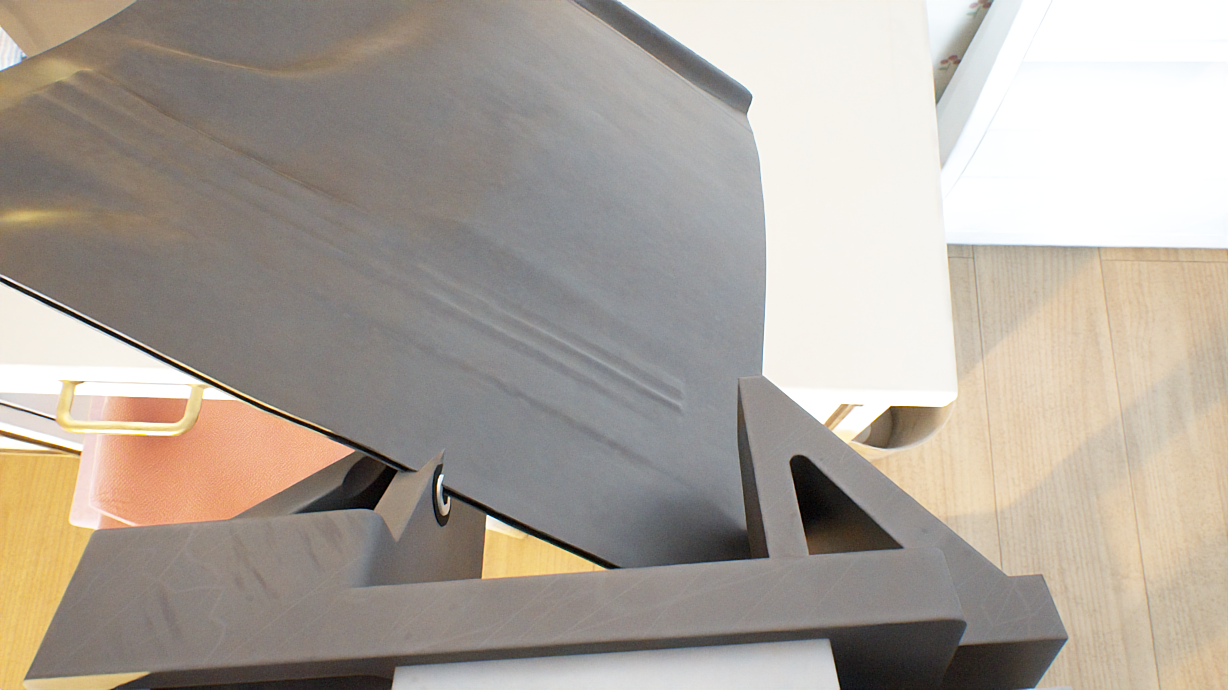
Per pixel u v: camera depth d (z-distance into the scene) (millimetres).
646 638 74
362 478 112
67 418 585
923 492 1191
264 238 127
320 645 77
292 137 152
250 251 123
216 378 103
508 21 211
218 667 76
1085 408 1212
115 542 87
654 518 127
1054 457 1194
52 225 107
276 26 168
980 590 99
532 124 183
